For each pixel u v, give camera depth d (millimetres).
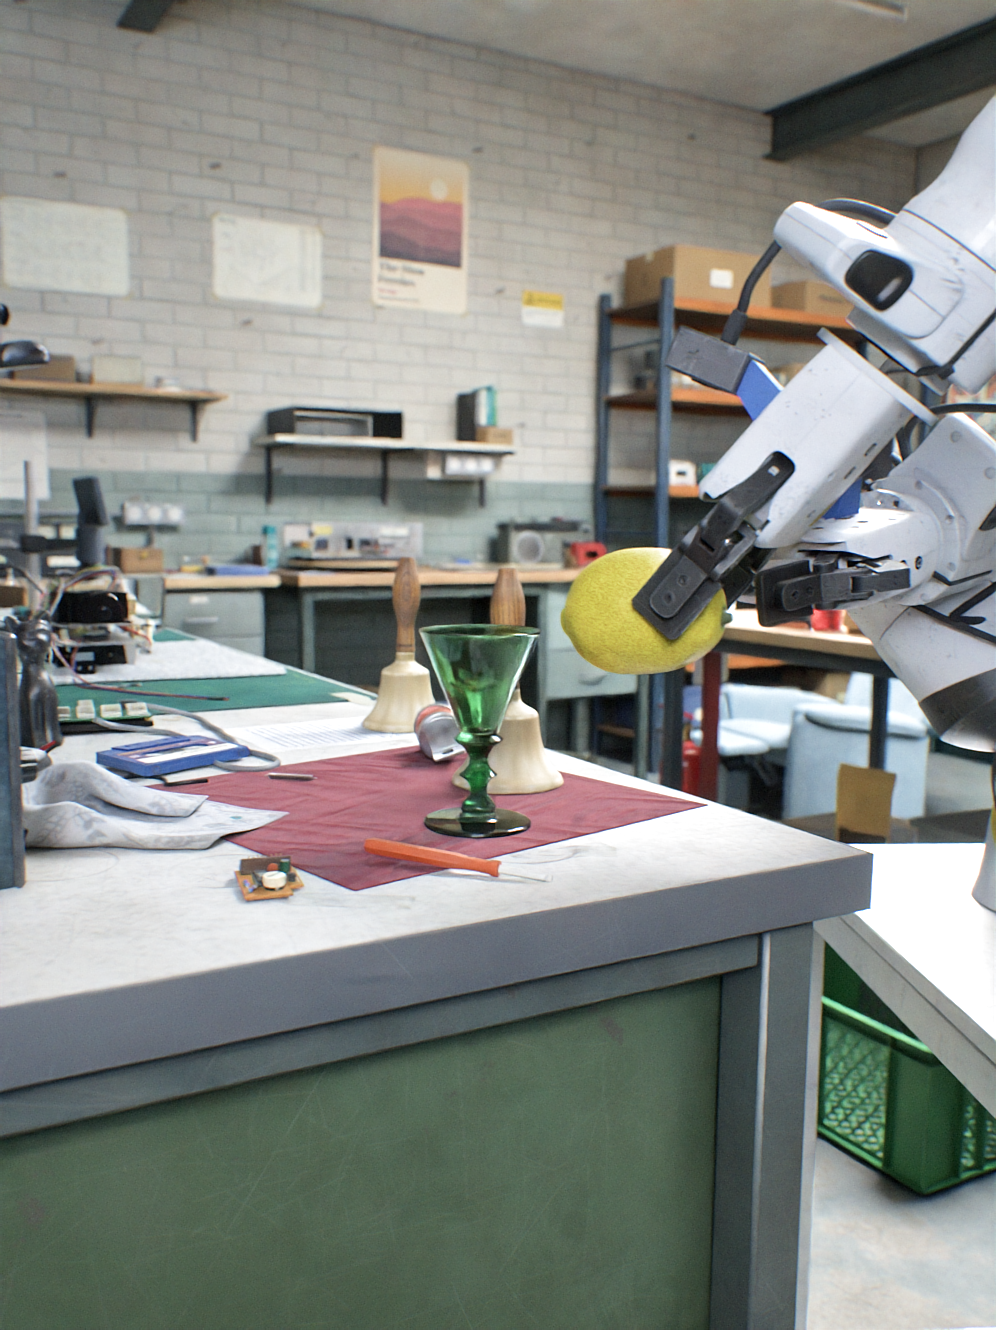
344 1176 637
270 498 4576
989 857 1097
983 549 784
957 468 762
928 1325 1587
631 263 5129
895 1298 1642
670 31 4621
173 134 4266
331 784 886
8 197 4026
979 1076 832
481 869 665
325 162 4549
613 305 5253
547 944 612
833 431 587
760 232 5604
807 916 701
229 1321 613
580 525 5055
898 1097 1928
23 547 2075
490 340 4978
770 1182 733
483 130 4855
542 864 691
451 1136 667
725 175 5470
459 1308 683
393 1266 658
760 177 5567
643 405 5332
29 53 4010
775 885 686
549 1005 642
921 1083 1885
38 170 4067
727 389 632
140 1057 514
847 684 5639
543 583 4541
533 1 4366
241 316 4457
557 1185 708
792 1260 750
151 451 4357
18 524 3818
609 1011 712
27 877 656
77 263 4153
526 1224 700
